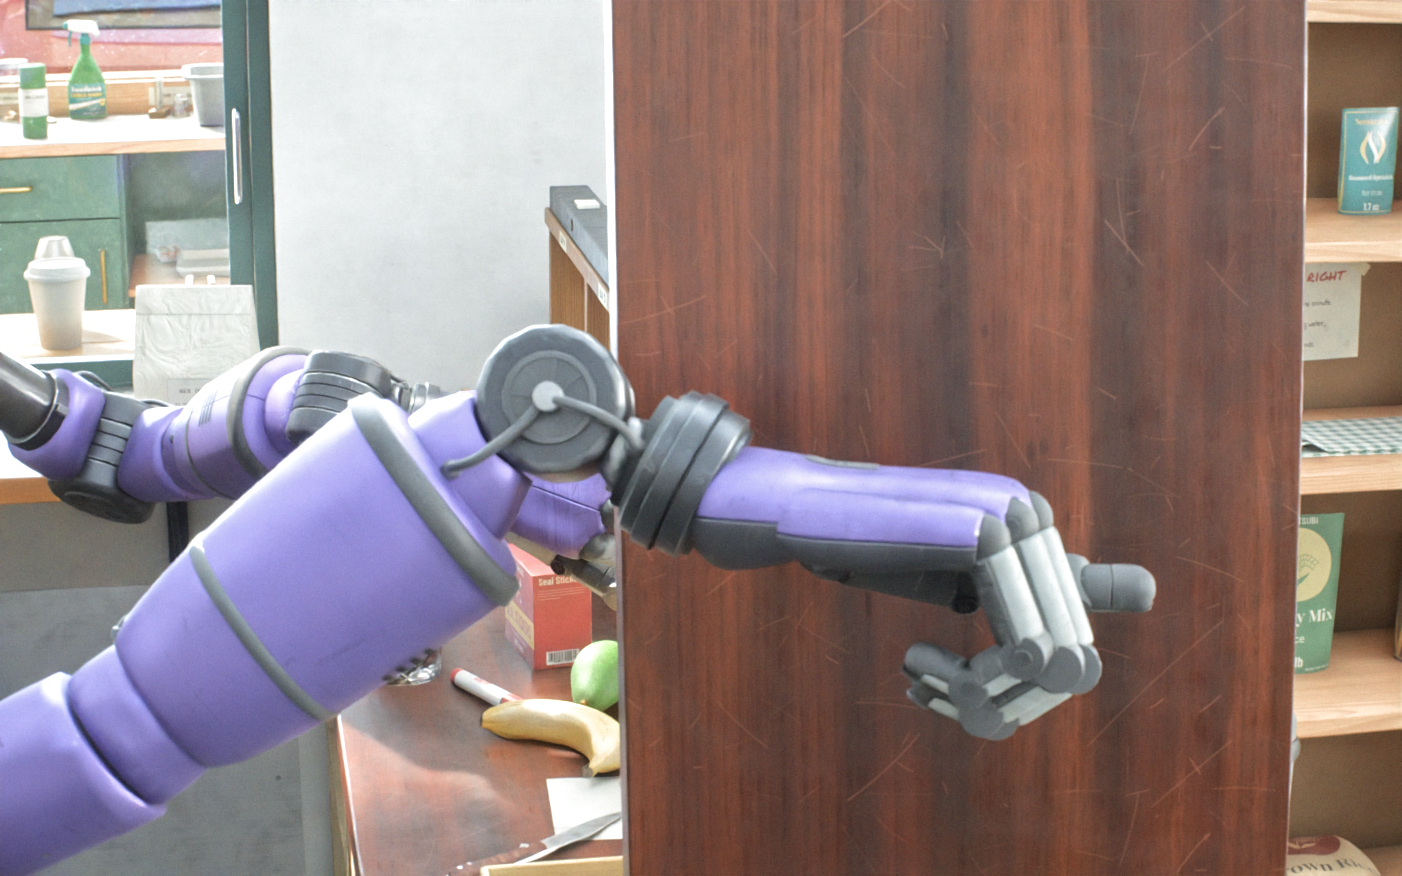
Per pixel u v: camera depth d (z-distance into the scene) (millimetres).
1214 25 1567
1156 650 1626
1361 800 3773
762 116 1514
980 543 1244
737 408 1540
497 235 3253
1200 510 1617
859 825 1601
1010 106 1546
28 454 2452
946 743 1605
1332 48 3414
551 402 1281
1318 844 3633
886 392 1559
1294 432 1623
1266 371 1611
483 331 3285
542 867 1837
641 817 1569
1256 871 1668
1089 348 1583
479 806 2080
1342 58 3421
